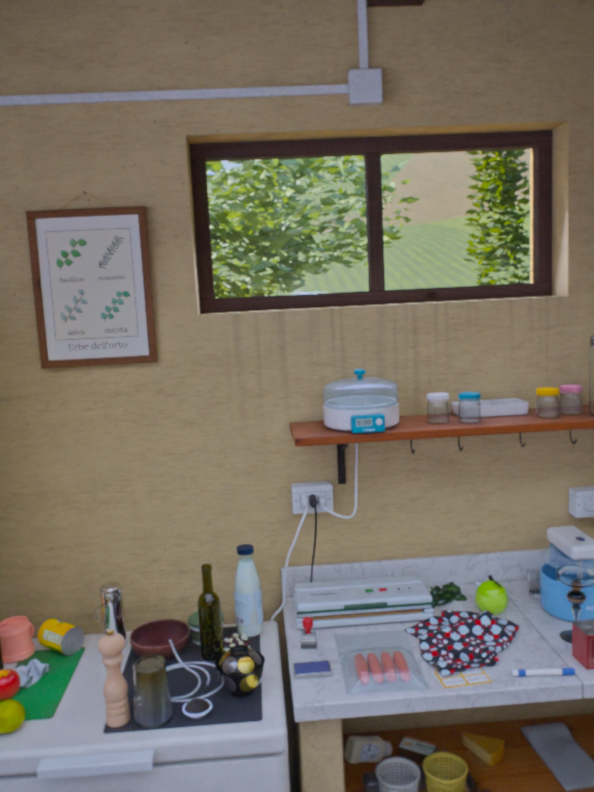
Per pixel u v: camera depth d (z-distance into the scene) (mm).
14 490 2067
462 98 1989
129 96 1922
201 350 2042
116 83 1928
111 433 2060
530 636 1825
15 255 1974
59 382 2031
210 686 1712
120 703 1563
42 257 1967
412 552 2167
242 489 2107
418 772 1860
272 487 2113
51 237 1961
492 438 2133
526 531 2180
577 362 2115
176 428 2070
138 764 1481
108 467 2074
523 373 2110
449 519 2160
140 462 2077
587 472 2166
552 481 2163
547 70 1993
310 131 1987
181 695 1679
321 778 1638
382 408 1860
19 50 1902
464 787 1867
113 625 1914
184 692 1691
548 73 1994
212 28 1924
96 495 2083
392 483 2133
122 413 2054
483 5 1958
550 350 2105
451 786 1829
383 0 1900
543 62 1989
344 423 1868
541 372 2113
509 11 1965
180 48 1926
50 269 1972
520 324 2089
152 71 1930
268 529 2130
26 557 2096
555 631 1844
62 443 2057
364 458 2117
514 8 1964
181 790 1536
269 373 2064
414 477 2135
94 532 2098
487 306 2076
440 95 1985
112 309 1998
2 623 1927
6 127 1927
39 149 1940
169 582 2133
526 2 1964
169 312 2022
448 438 2124
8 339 2006
